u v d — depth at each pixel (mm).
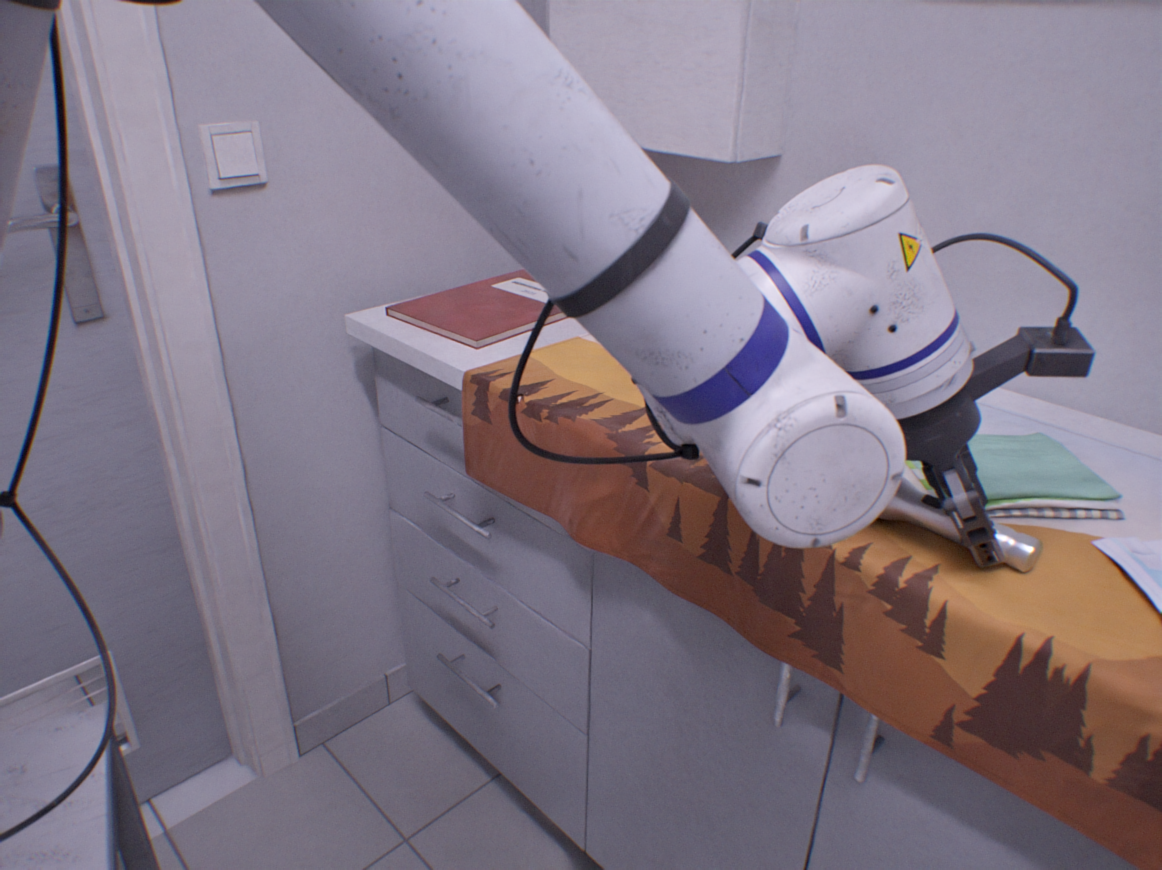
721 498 822
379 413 1372
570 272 420
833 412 445
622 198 404
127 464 1281
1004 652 648
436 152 389
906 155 1059
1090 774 627
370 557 1575
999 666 655
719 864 1068
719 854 1061
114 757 756
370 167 1305
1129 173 892
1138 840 613
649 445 905
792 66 1134
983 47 957
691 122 1137
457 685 1476
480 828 1474
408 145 397
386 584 1626
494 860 1419
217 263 1193
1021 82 940
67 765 702
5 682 1266
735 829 1021
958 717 696
